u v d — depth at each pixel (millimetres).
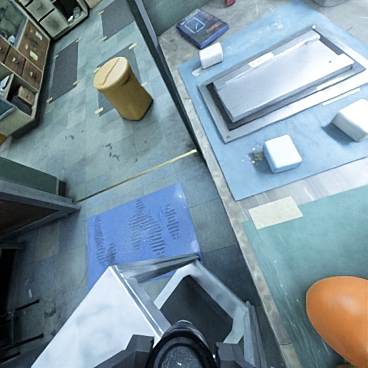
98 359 290
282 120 280
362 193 212
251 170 270
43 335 1185
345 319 141
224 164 291
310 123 262
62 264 1343
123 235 1223
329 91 262
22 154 2236
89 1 3154
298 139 260
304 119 267
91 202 1462
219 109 322
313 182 236
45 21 3047
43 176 1495
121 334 290
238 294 856
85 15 3112
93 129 1832
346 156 229
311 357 180
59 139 2021
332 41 290
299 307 197
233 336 689
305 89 275
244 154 284
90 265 1238
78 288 1213
